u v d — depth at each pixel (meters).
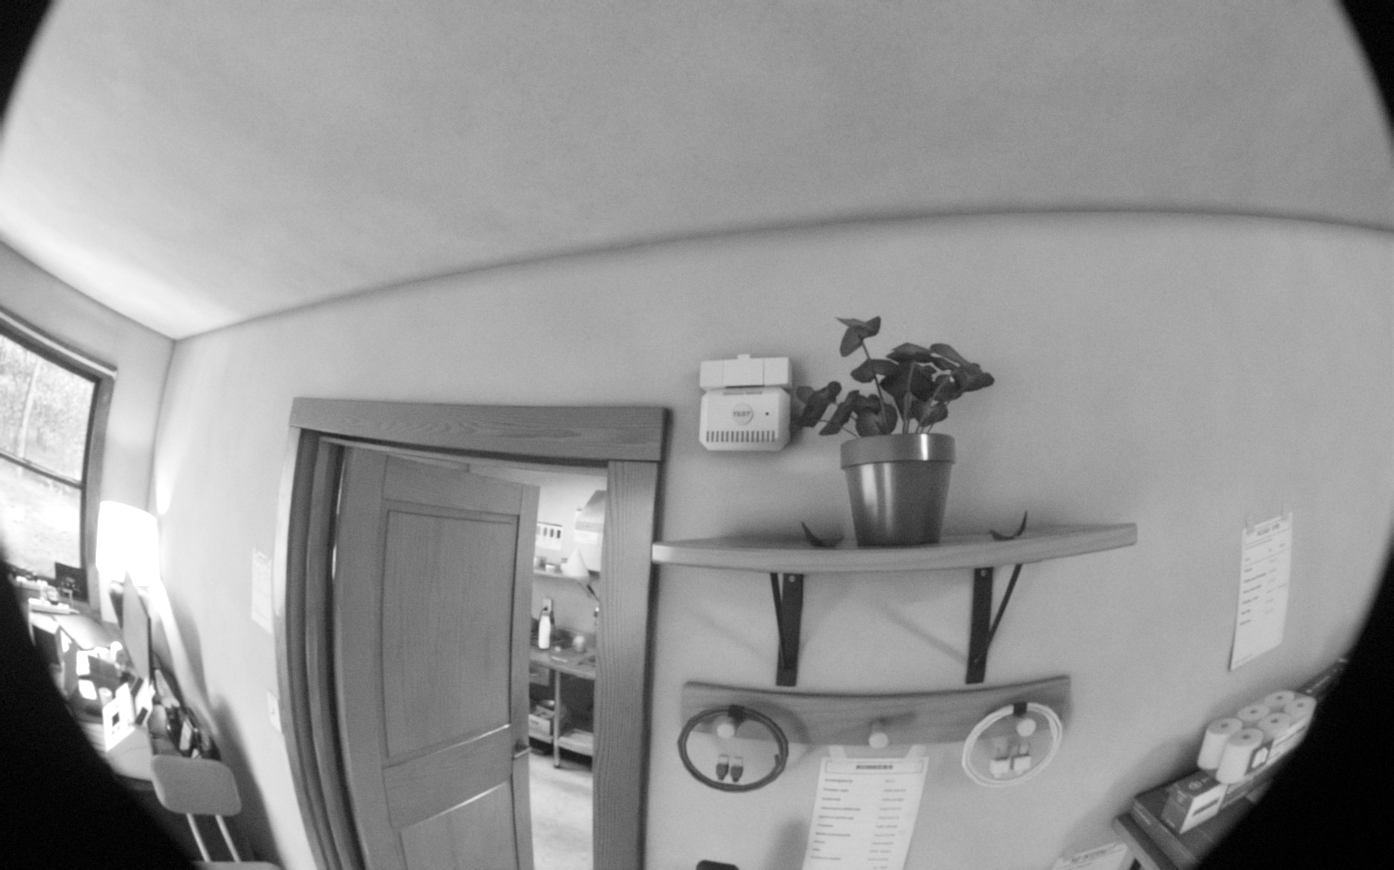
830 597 0.552
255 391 1.141
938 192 0.624
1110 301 0.548
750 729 0.500
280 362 1.123
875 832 0.399
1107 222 0.582
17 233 0.502
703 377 0.663
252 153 0.539
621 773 0.515
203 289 1.056
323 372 1.019
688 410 0.697
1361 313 0.299
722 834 0.455
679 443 0.684
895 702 0.462
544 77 0.482
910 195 0.640
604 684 0.574
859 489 0.444
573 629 3.375
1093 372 0.530
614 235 0.797
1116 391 0.510
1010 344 0.584
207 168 0.548
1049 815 0.321
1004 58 0.394
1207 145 0.392
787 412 0.622
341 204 0.698
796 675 0.527
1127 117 0.410
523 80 0.484
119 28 0.222
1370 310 0.282
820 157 0.589
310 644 0.828
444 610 1.272
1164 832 0.158
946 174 0.586
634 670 0.571
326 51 0.400
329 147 0.559
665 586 0.619
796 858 0.411
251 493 1.003
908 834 0.383
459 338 0.885
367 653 0.958
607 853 0.461
